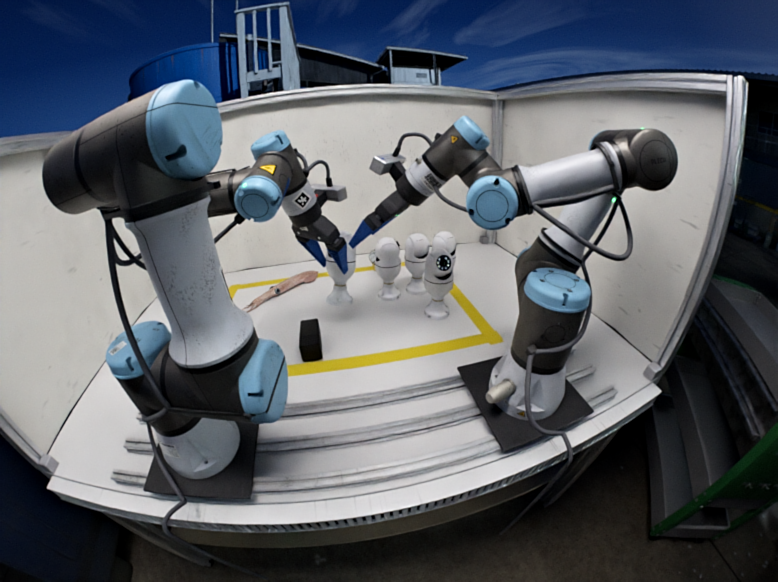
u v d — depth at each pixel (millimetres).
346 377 516
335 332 641
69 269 432
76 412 365
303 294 803
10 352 235
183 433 278
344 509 300
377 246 696
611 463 842
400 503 306
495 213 306
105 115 124
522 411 369
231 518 272
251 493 290
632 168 230
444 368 524
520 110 775
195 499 283
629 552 494
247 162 822
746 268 2326
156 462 300
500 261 946
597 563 510
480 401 416
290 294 806
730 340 455
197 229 187
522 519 745
